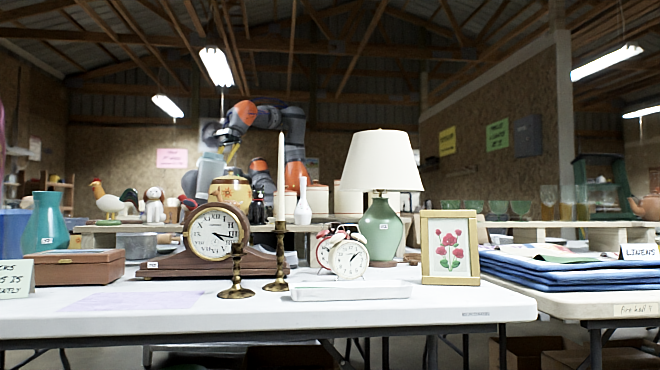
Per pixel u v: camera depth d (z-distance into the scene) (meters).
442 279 1.088
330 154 8.567
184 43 5.877
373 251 1.409
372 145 1.376
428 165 6.360
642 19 5.296
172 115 7.631
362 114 8.845
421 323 0.872
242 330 0.827
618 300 0.934
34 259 1.038
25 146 6.669
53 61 7.492
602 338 1.332
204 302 0.888
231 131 2.196
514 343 2.398
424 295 0.967
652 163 8.717
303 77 8.731
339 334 0.886
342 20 8.908
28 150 6.212
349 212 1.714
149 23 7.267
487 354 2.674
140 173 8.074
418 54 6.308
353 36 8.919
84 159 7.960
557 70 3.523
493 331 0.930
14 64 6.371
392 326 0.870
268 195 2.431
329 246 1.245
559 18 3.590
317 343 2.422
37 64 7.210
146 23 7.235
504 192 4.339
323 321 0.846
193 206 1.407
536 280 1.059
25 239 1.297
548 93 3.644
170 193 8.123
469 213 1.125
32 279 0.961
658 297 0.955
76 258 1.055
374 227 1.388
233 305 0.863
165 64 6.647
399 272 1.305
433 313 0.876
